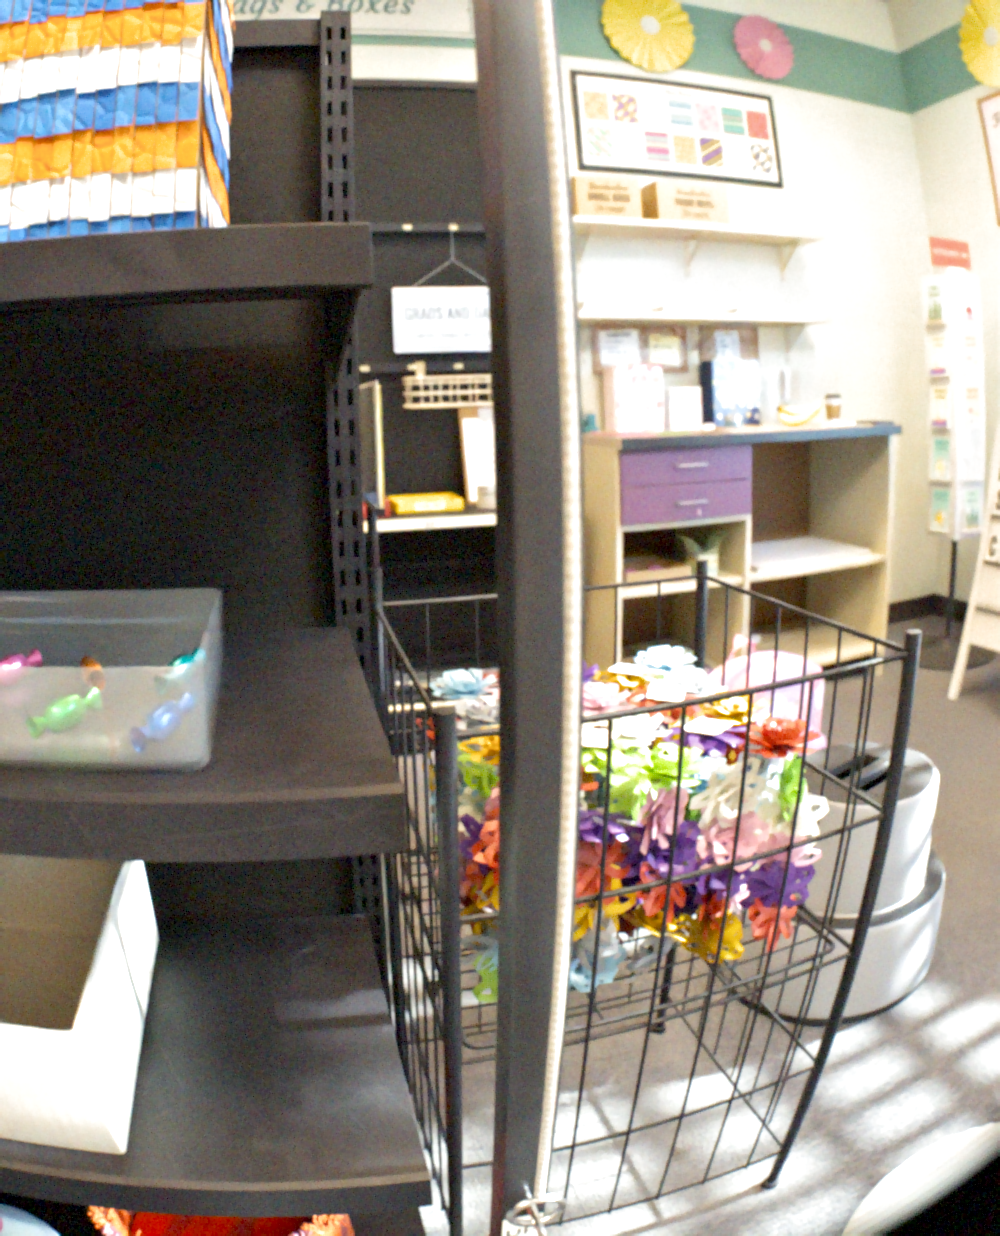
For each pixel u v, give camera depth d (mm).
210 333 722
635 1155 768
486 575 2835
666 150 2990
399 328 2745
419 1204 363
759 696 1640
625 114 2961
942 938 1099
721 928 595
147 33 457
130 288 407
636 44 2947
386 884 971
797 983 1004
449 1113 561
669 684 870
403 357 2774
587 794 858
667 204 2803
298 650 643
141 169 460
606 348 2959
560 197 315
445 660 2761
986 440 2946
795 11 3101
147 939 609
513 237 343
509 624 354
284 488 735
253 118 723
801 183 3104
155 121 462
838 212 3137
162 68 460
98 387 707
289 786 392
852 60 3153
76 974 575
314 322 736
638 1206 662
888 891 1005
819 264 3121
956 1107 660
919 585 3254
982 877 1251
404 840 385
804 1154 685
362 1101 450
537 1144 359
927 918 980
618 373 2819
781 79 3086
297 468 737
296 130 729
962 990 929
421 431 2788
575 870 355
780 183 3071
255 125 723
